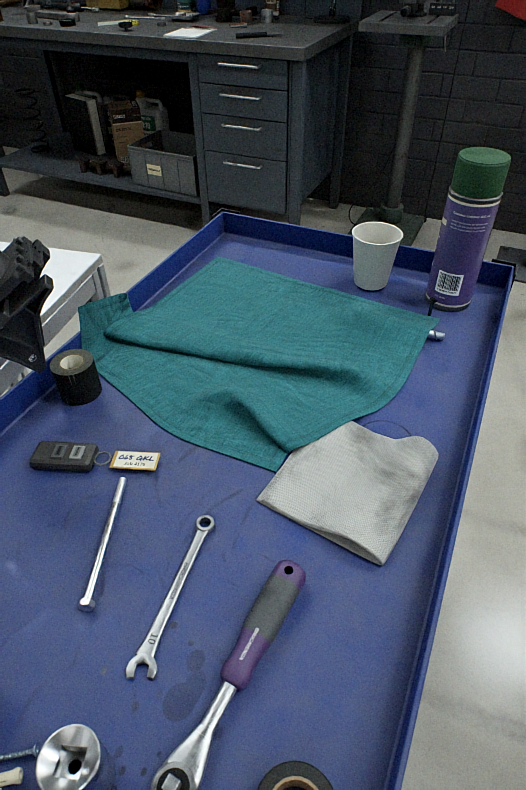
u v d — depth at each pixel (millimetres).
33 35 2471
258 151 2386
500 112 2529
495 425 1800
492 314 781
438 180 2835
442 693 1194
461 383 670
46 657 432
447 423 619
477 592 1367
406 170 2871
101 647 437
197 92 2352
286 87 2167
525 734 1134
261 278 860
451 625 1306
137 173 2814
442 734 1136
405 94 2422
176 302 811
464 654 1255
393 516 507
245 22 2382
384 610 457
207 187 2631
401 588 472
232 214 955
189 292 832
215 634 444
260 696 409
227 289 837
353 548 499
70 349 687
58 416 636
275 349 712
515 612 1328
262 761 378
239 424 619
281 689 412
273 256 917
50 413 640
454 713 1165
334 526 501
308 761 378
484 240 716
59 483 562
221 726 394
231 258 914
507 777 1079
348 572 484
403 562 490
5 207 3158
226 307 797
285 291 830
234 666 407
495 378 1976
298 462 570
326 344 724
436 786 1069
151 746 386
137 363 704
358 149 2909
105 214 3069
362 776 371
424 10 2091
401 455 548
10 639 443
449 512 529
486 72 2455
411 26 1969
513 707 1172
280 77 2152
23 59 3439
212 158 2503
